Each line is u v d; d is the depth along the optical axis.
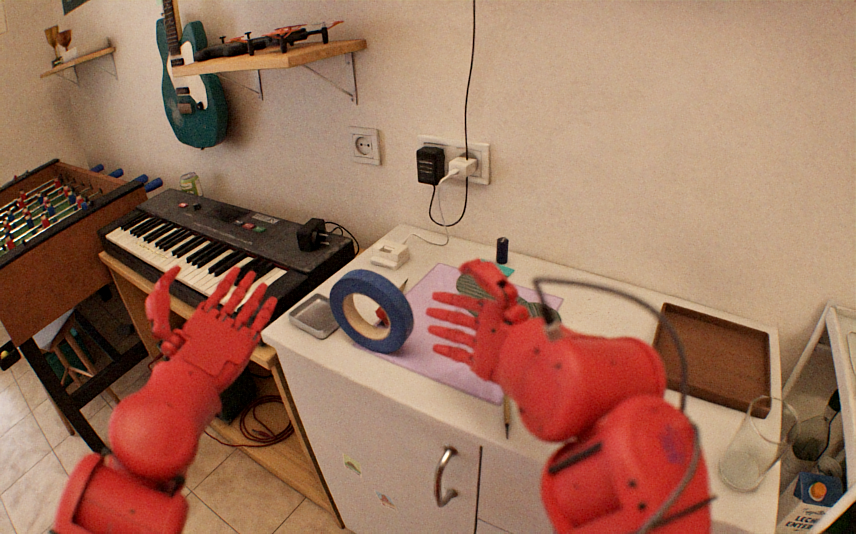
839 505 0.336
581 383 0.279
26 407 1.545
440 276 0.847
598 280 0.813
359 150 0.984
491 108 0.779
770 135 0.539
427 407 0.600
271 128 1.105
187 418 0.338
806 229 0.566
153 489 0.302
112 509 0.258
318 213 1.171
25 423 1.468
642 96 0.627
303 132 1.052
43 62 1.618
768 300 0.658
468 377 0.639
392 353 0.687
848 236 0.523
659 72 0.592
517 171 0.817
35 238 1.032
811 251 0.575
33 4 1.439
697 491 0.233
